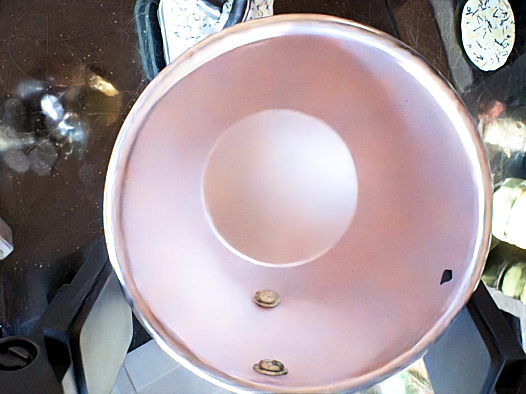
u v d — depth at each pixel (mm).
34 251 354
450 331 120
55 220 356
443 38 478
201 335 141
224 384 109
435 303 125
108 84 351
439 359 125
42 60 326
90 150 356
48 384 84
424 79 105
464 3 481
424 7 459
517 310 530
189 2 318
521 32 530
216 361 121
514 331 555
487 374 96
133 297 107
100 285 112
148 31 354
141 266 141
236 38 104
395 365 109
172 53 326
